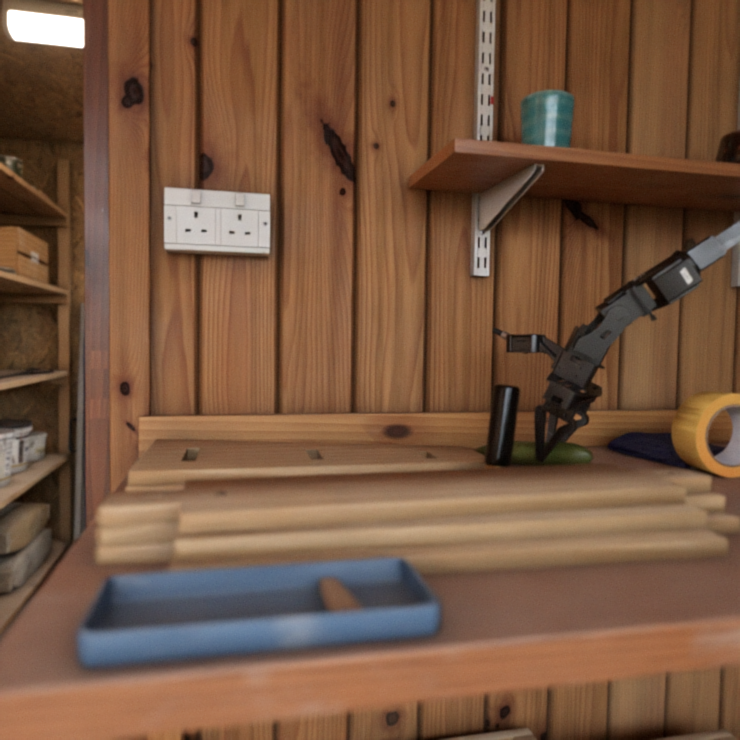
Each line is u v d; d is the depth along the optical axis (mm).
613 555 484
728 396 800
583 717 1081
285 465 697
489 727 1043
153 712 314
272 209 922
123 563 466
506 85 994
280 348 939
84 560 474
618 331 769
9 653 334
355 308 963
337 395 957
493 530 486
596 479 580
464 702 1029
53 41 1747
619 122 1041
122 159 862
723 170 839
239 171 909
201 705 319
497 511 510
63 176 2727
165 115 883
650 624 380
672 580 451
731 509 650
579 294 1040
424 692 346
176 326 900
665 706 1125
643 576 458
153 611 381
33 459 2617
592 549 480
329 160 937
